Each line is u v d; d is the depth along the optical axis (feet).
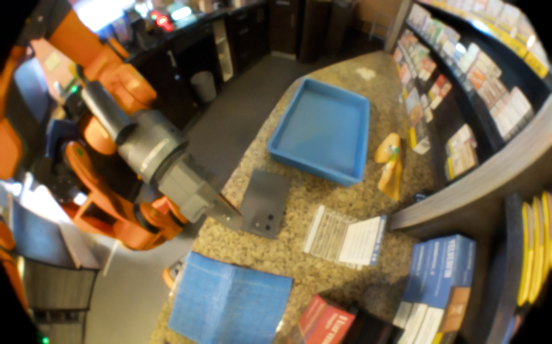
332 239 1.052
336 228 1.088
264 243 1.037
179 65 5.280
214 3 3.585
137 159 0.541
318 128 1.489
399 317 0.691
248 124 5.011
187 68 5.360
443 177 0.826
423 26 1.291
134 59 2.138
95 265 2.473
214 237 1.040
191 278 0.886
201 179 0.641
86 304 1.705
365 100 1.525
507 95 0.277
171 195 0.597
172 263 2.640
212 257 0.975
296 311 0.823
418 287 0.713
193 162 0.744
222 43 4.603
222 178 4.156
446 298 0.439
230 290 0.838
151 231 1.546
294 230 1.082
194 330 0.701
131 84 0.513
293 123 1.507
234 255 0.991
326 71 2.003
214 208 0.724
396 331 0.423
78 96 1.386
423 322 0.475
